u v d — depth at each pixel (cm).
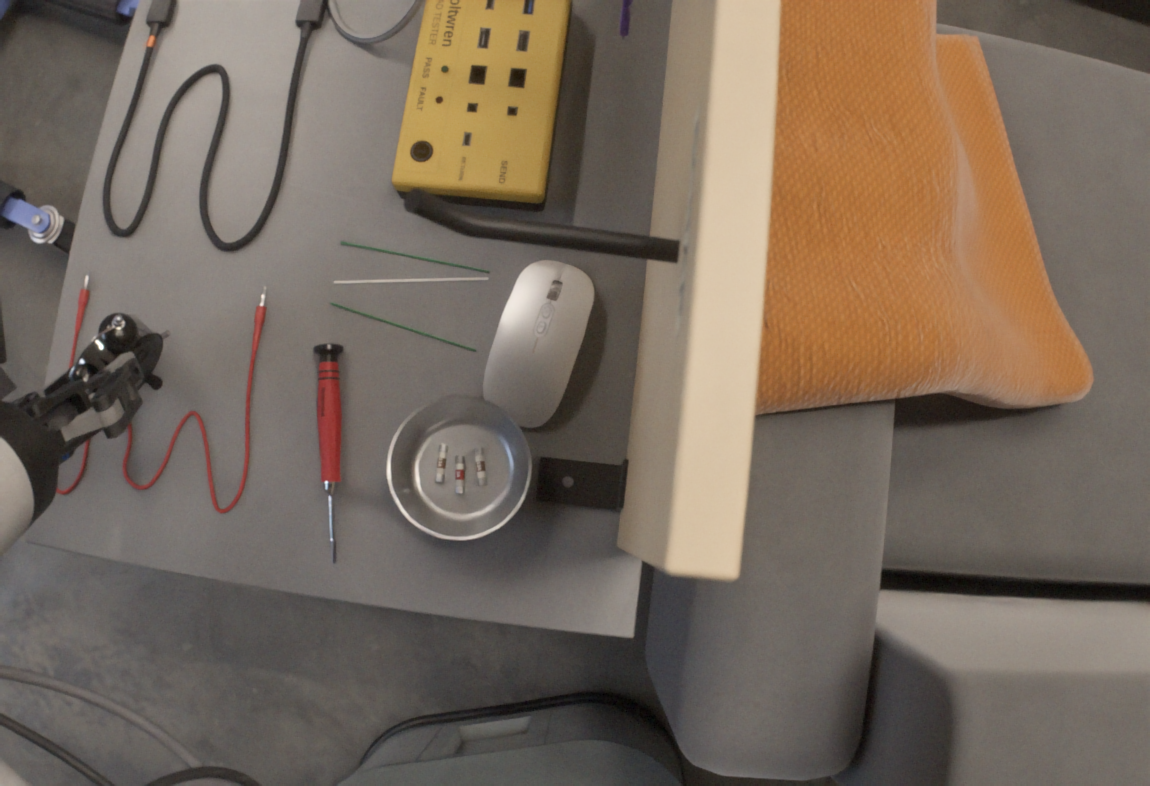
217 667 134.5
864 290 73.5
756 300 23.5
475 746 120.2
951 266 78.7
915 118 77.6
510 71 65.5
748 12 24.7
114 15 139.6
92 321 66.8
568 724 115.2
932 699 61.4
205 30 70.3
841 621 73.4
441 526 62.1
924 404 92.9
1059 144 97.2
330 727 133.2
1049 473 91.7
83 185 146.4
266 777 131.9
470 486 63.6
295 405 65.7
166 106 69.3
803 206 75.9
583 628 63.2
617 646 134.8
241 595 136.2
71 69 150.0
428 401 65.6
